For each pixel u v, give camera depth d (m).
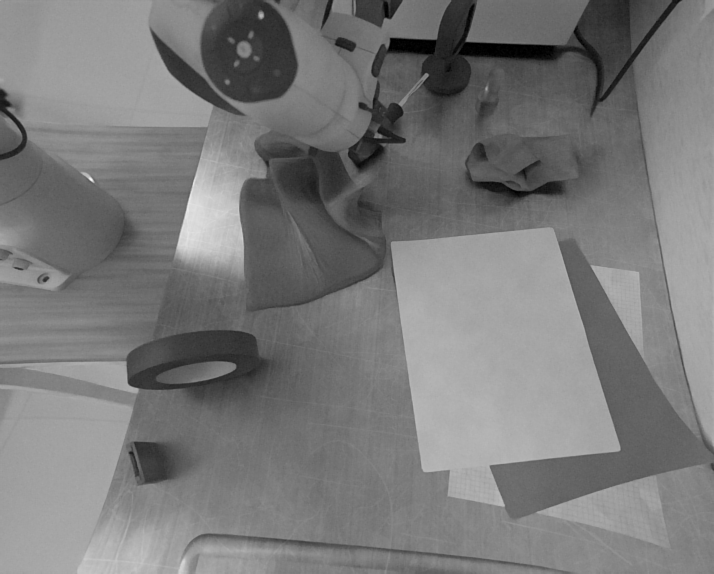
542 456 0.480
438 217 0.590
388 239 0.579
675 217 0.552
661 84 0.614
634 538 0.456
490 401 0.501
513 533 0.455
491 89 0.612
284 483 0.472
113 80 1.866
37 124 0.714
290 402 0.503
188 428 0.493
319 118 0.375
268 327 0.535
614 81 0.603
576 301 0.545
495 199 0.600
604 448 0.483
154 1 0.371
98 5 2.005
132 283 0.616
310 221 0.543
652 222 0.586
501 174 0.588
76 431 1.359
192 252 0.572
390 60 0.692
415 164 0.622
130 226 0.649
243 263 0.566
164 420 0.496
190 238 0.579
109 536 0.457
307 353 0.523
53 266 0.585
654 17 0.660
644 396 0.503
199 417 0.497
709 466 0.481
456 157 0.626
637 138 0.636
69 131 0.710
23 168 0.495
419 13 0.650
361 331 0.533
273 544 0.448
